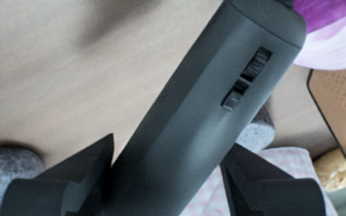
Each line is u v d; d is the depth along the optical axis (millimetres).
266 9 157
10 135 331
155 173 181
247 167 172
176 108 173
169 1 262
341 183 549
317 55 259
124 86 319
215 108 168
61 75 291
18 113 312
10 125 321
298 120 437
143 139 183
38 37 259
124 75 308
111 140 206
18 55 266
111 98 326
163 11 268
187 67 173
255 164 175
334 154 514
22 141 342
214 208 424
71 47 273
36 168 344
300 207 140
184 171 180
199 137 173
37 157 354
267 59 161
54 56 275
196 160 178
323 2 222
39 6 241
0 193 336
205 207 426
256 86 166
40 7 241
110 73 303
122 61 296
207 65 165
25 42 259
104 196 196
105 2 250
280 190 142
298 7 232
